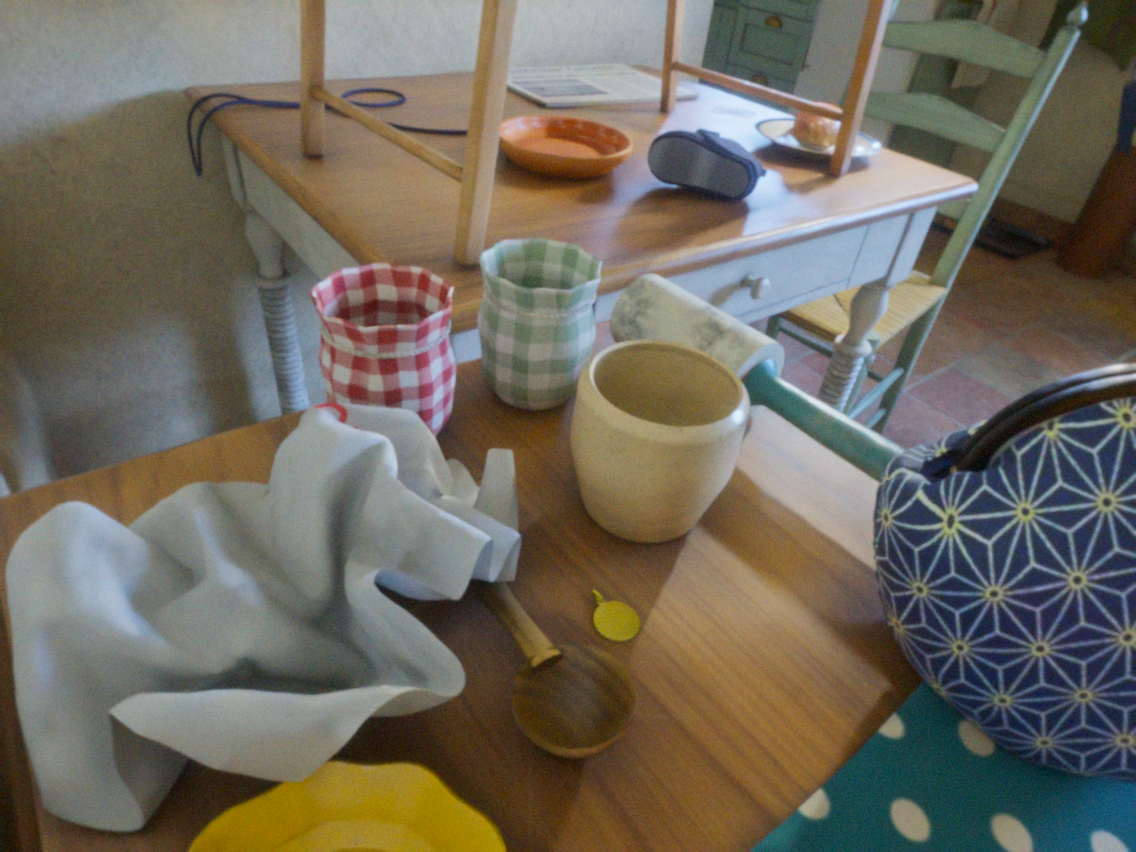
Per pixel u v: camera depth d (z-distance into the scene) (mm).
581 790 245
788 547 348
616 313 455
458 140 846
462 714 263
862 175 897
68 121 880
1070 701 234
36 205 906
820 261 856
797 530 358
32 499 325
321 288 343
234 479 347
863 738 271
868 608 322
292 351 1147
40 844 217
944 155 3127
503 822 234
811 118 907
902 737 271
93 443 1113
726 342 407
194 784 234
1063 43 1183
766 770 257
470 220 553
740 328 414
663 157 766
